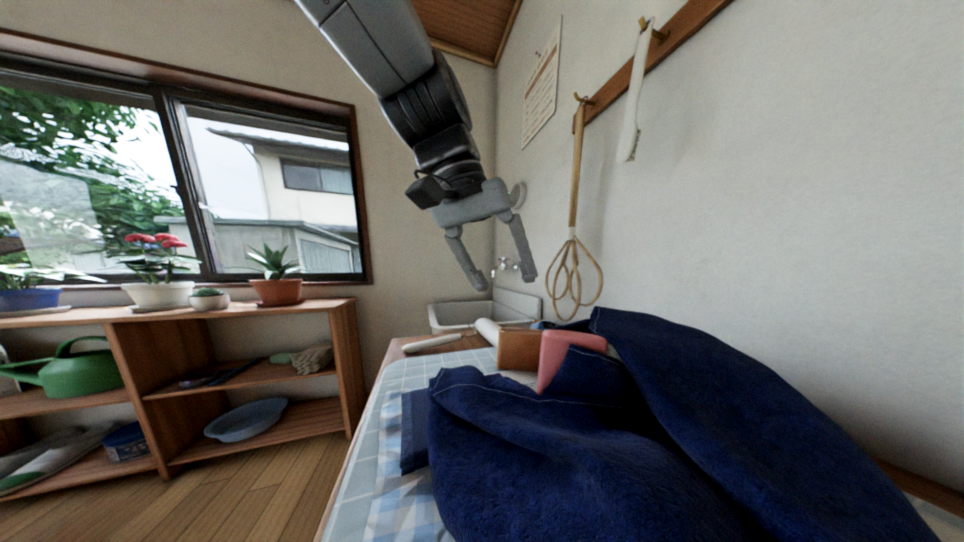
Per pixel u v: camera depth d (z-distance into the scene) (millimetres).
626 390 162
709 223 298
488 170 1075
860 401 201
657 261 366
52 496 645
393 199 965
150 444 659
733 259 277
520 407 159
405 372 302
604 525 77
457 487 114
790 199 233
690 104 311
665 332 194
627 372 174
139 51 662
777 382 141
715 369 153
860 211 196
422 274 1071
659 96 350
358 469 157
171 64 687
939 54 164
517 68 801
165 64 678
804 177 224
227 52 720
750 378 146
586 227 516
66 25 612
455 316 1082
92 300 733
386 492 140
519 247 262
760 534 90
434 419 172
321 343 944
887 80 182
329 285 940
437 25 834
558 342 185
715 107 286
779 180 239
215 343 862
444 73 166
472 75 968
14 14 584
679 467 99
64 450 682
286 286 743
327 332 985
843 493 95
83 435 751
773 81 239
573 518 83
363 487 144
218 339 863
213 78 716
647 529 70
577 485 92
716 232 292
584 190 516
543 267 704
